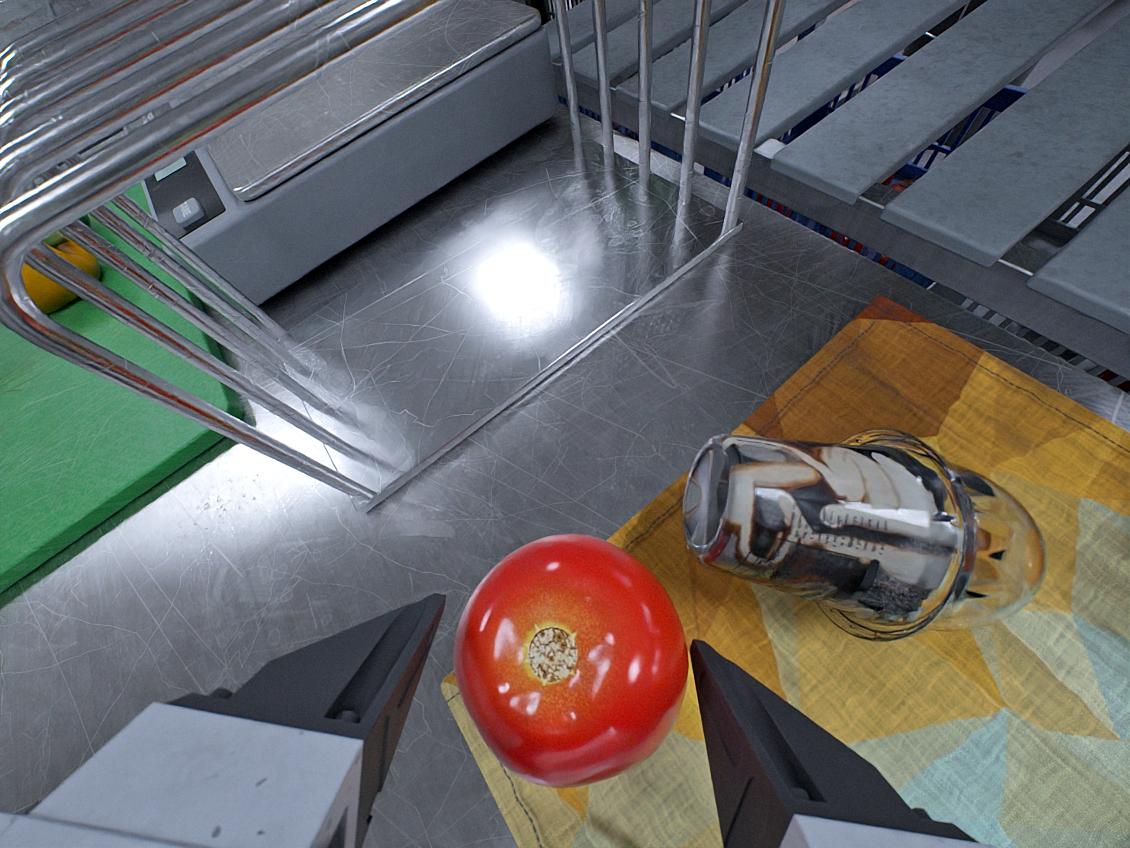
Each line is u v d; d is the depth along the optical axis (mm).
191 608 229
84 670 224
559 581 134
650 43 232
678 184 307
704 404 225
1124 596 157
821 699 160
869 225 281
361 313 297
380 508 234
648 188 299
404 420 248
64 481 272
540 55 325
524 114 349
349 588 217
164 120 92
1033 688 150
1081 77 280
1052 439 185
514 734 118
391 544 223
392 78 305
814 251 257
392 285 304
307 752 77
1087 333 224
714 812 152
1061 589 161
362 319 294
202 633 221
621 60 400
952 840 82
